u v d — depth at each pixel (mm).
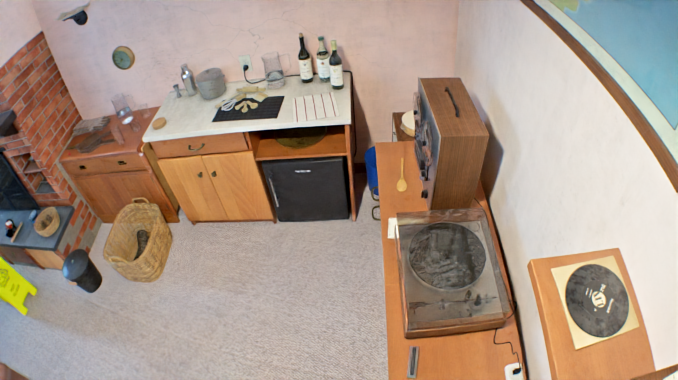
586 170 833
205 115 2073
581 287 624
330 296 2213
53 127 2133
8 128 1704
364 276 2286
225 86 2277
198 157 2138
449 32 2016
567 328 580
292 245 2489
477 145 1291
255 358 1968
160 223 2590
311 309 2163
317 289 2252
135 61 2153
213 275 2370
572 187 917
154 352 1995
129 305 2229
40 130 1986
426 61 2178
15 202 2498
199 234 2613
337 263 2367
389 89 2346
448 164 1361
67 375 1833
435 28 2004
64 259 2268
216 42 2095
